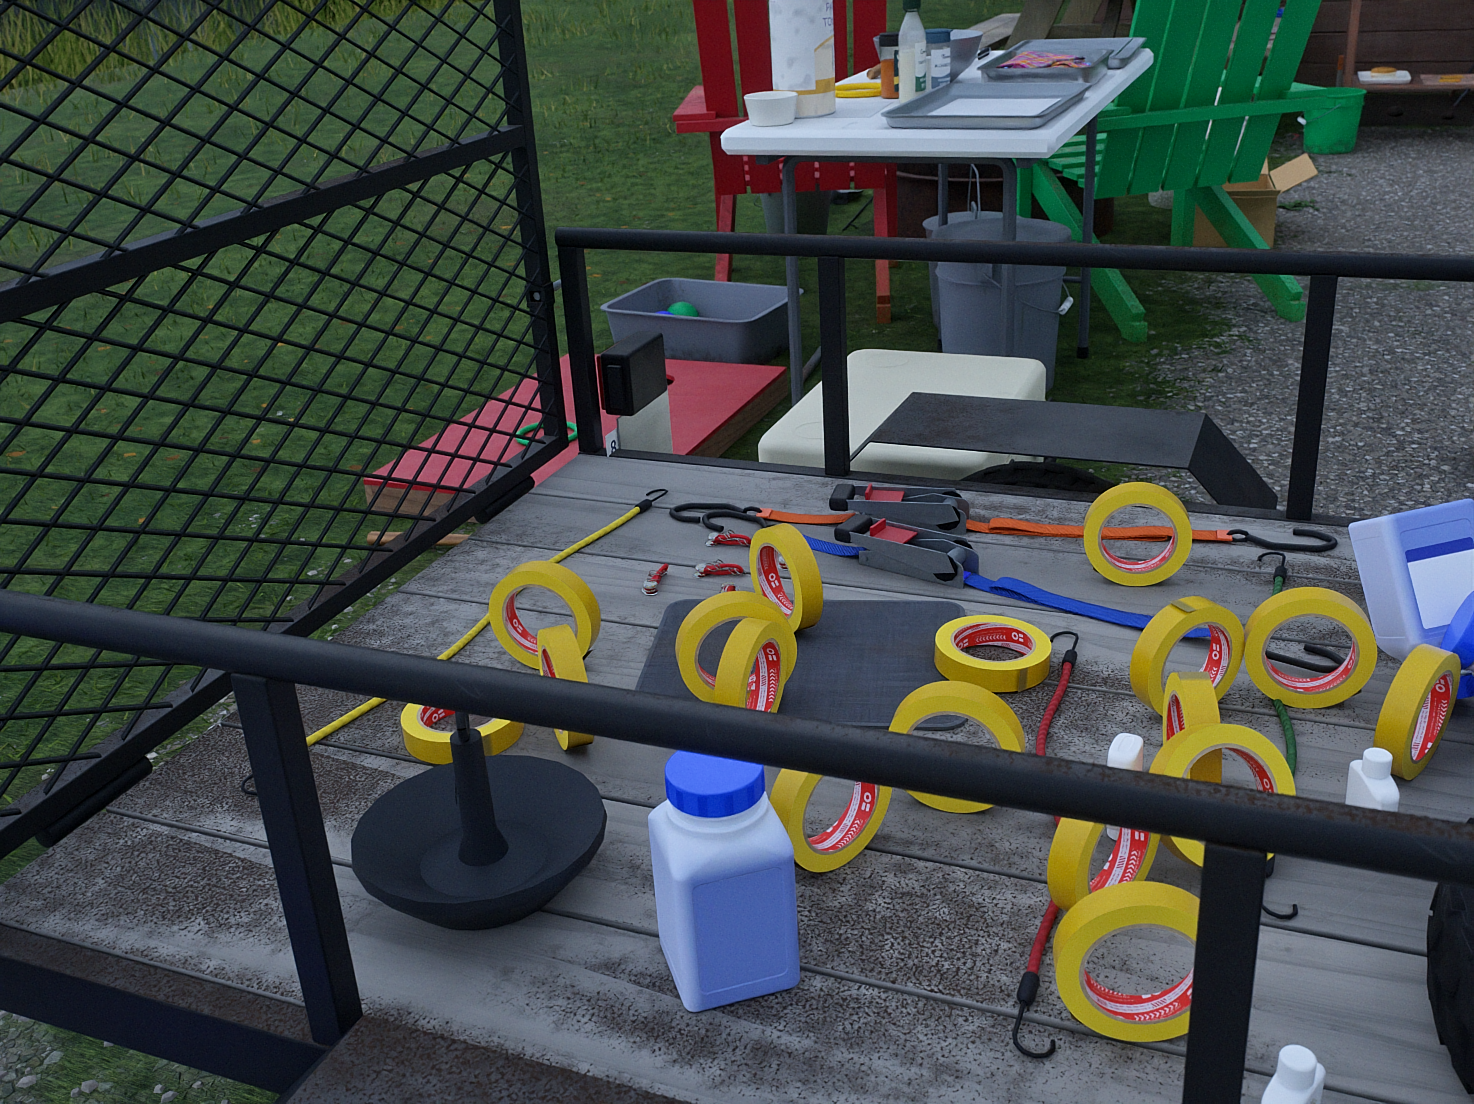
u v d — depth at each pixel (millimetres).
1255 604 1511
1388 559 1275
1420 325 3794
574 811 1162
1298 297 3884
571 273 1932
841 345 1829
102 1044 1624
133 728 1338
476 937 1093
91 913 1146
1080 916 934
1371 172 5632
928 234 3924
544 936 1090
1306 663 1371
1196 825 674
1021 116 2437
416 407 3626
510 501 1902
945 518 1704
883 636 1484
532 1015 1013
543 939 1087
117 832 1246
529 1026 1004
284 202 1438
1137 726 1310
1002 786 706
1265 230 4628
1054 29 7568
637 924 1097
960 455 2139
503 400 1859
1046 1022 983
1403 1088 910
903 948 1055
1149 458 1784
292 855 930
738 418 3282
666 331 3766
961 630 1438
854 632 1495
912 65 2763
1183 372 3552
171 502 3111
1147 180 3896
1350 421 3183
